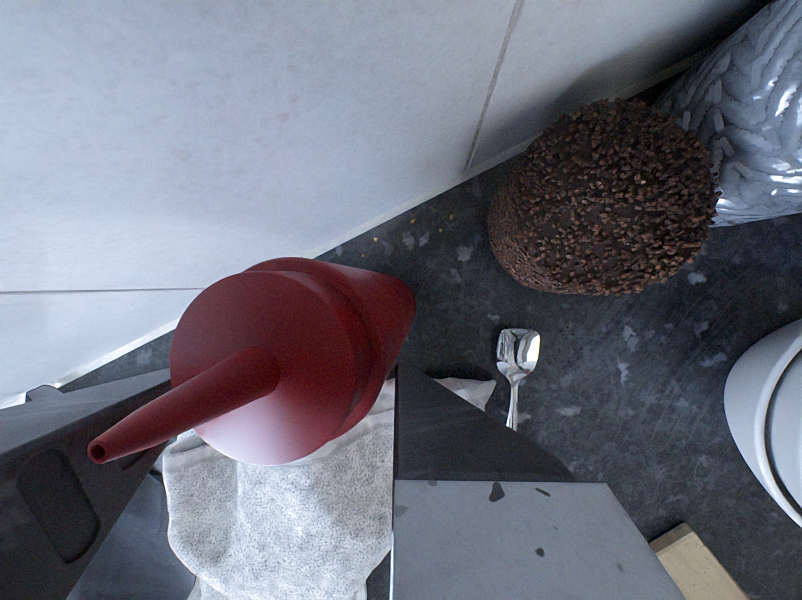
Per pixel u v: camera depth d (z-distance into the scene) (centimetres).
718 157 16.2
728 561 22.8
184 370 7.0
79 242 10.4
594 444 23.3
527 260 16.3
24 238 9.1
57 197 8.2
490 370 23.7
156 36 5.7
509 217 16.3
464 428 5.5
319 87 8.6
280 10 6.2
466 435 5.2
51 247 10.0
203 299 6.8
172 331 26.3
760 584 22.6
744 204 17.2
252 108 8.3
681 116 17.8
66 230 9.5
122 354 26.8
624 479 23.2
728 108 14.8
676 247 14.6
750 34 14.2
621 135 14.2
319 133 10.6
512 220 16.0
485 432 5.3
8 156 6.6
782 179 14.6
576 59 13.9
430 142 15.2
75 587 25.7
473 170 22.7
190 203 11.1
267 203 13.7
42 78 5.5
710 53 17.5
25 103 5.8
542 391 23.4
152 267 14.6
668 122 14.7
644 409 22.8
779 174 14.4
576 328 22.9
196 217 12.2
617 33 13.3
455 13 8.3
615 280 15.2
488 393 21.4
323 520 20.1
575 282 15.5
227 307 6.8
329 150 11.9
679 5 13.4
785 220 21.1
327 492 20.2
